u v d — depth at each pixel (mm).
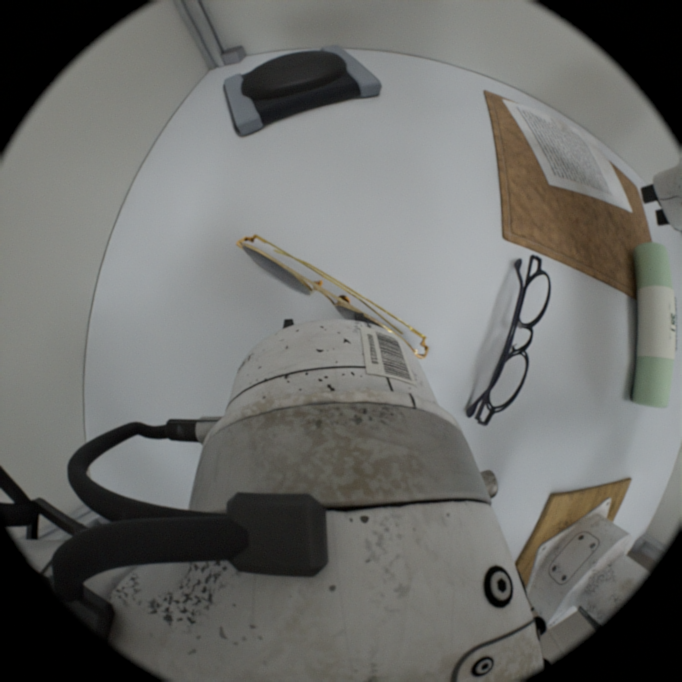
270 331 205
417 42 190
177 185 219
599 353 189
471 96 210
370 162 209
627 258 186
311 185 210
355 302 203
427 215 204
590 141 199
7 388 92
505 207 197
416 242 203
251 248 150
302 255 207
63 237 150
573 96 155
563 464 185
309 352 81
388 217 205
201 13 104
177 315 210
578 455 184
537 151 198
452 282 200
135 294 214
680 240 178
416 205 205
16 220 77
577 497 172
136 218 220
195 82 227
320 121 215
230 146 218
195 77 220
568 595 94
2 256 71
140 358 210
